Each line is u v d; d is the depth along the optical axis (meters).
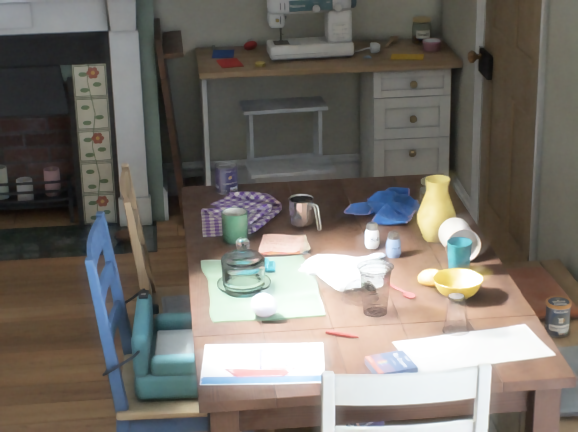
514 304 3.507
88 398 4.611
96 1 5.770
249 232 4.019
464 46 5.931
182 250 5.872
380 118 6.056
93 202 6.127
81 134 6.003
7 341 5.041
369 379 2.841
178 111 6.404
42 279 5.592
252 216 4.112
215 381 3.127
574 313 4.102
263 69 5.900
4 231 6.106
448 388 2.870
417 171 6.179
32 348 4.982
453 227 3.792
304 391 3.077
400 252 3.817
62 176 6.397
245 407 3.050
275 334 3.361
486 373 2.862
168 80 6.083
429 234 3.899
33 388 4.686
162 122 6.415
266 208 4.183
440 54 6.105
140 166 6.054
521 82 5.019
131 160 6.039
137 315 3.704
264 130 6.489
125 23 5.775
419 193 4.325
